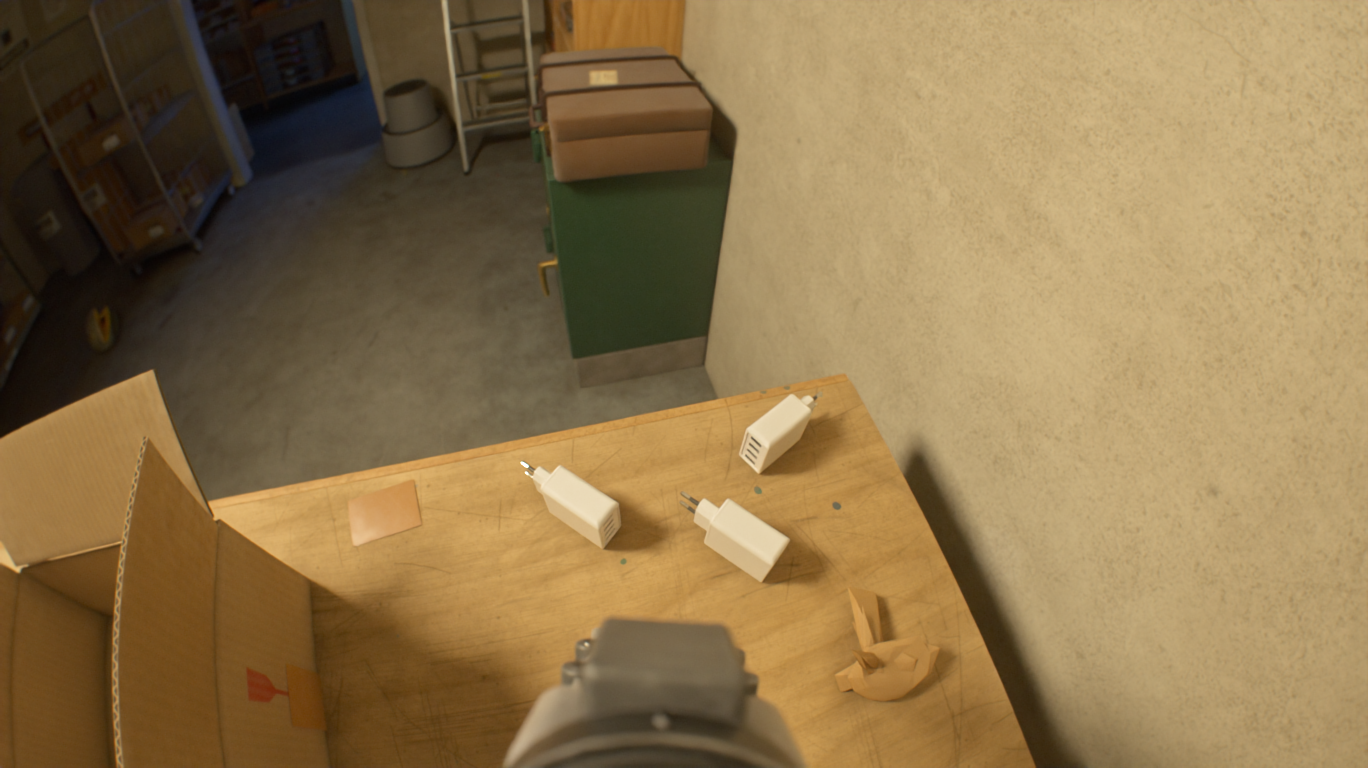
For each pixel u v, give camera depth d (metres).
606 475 0.457
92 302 1.703
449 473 0.443
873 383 0.780
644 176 1.086
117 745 0.094
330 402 1.503
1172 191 0.277
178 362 1.532
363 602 0.364
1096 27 0.285
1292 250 0.190
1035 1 0.330
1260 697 0.213
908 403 0.701
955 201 0.526
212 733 0.174
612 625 0.112
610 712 0.085
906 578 0.417
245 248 1.965
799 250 0.924
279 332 1.664
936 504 0.673
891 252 0.667
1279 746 0.180
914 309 0.647
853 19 0.590
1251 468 0.247
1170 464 0.324
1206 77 0.212
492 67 2.284
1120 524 0.381
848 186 0.726
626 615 0.386
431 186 2.270
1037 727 0.490
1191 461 0.303
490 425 1.511
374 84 2.251
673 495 0.451
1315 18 0.105
